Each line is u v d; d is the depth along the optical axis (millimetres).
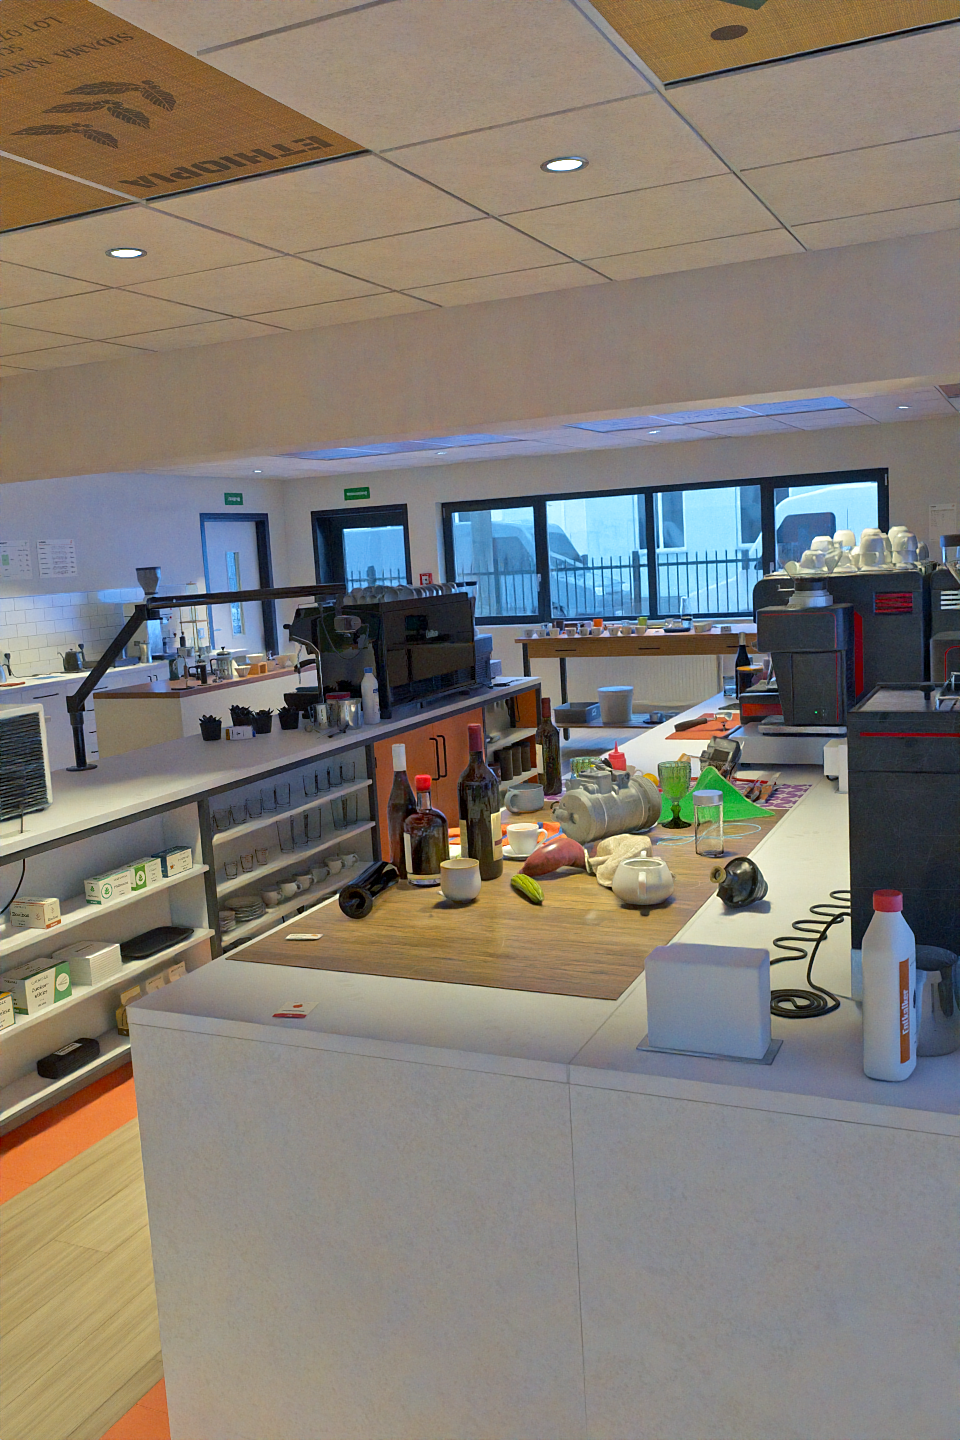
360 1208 2027
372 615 5722
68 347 4644
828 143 2743
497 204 3071
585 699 11796
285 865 4888
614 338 4099
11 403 5231
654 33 2116
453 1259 1963
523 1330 1927
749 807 3430
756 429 10161
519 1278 1916
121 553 10658
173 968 4428
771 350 3893
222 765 4755
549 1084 1844
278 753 4969
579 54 2161
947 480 10170
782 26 2119
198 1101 2142
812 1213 1699
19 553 9598
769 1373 1761
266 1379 2169
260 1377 2174
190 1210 2187
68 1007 4089
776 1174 1713
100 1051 4078
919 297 3690
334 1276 2070
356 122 2432
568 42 2107
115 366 4975
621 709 9810
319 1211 2064
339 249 3425
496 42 2089
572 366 4173
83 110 2309
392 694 5796
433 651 6175
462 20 1994
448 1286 1975
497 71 2216
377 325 4457
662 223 3354
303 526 12841
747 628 9406
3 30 1950
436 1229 1969
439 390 4392
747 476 10851
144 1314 2786
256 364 4695
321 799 5127
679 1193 1780
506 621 12162
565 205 3118
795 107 2498
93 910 3932
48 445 5179
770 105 2478
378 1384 2064
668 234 3479
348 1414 2101
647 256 3733
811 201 3220
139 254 3332
